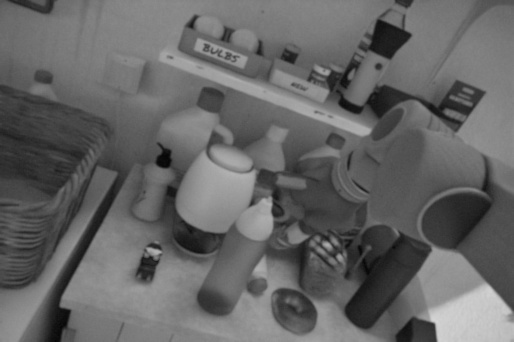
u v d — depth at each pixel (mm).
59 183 877
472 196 273
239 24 891
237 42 767
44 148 839
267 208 649
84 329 718
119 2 865
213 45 718
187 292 762
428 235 291
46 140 834
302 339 771
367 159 425
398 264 772
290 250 996
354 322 854
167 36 902
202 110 878
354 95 799
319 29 898
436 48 922
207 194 758
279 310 782
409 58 933
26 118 807
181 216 803
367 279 835
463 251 283
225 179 750
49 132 878
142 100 979
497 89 973
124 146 1042
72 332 719
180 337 732
